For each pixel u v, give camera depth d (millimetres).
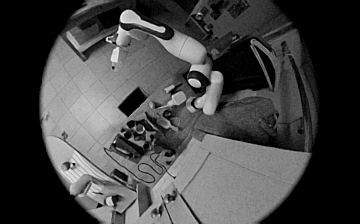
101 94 1311
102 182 536
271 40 514
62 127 923
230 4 1531
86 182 410
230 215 112
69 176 401
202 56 345
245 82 753
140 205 494
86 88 1188
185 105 972
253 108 555
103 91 1330
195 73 391
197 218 144
